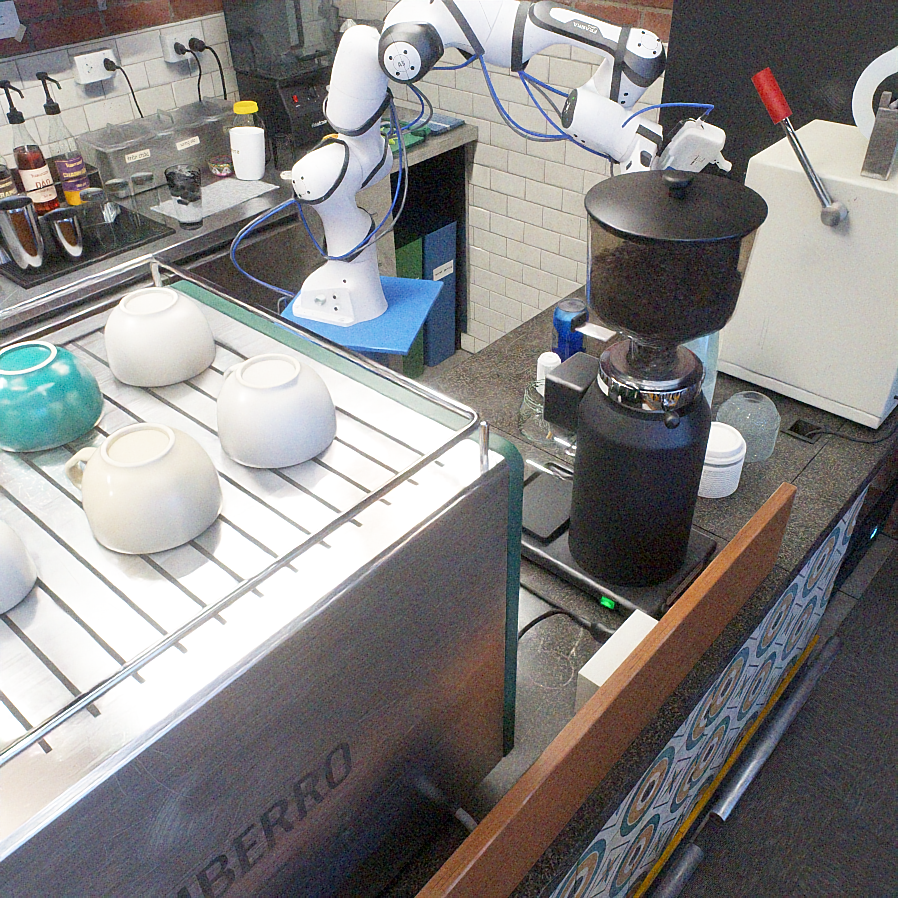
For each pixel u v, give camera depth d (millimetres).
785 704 1885
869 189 1282
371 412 738
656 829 1548
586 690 955
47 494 662
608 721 902
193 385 777
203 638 546
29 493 663
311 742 624
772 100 1284
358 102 1680
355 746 676
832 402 1485
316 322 2003
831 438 1468
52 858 471
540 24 1521
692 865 1613
